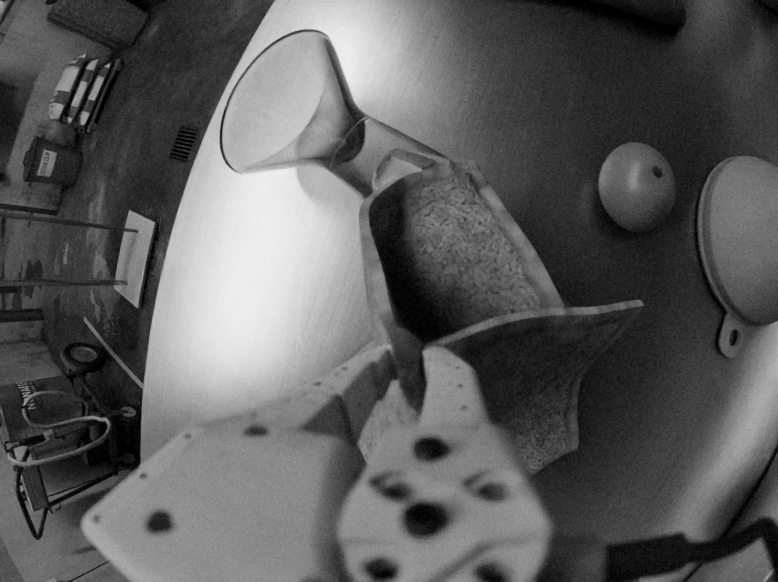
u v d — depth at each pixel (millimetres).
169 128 1557
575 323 131
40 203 1946
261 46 267
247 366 268
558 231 197
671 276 173
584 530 187
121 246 1638
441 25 215
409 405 114
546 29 190
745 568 93
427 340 183
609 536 180
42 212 1998
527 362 147
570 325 131
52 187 2015
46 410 1171
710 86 150
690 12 144
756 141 139
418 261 161
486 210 164
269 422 66
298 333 252
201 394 288
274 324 258
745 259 127
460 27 210
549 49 191
